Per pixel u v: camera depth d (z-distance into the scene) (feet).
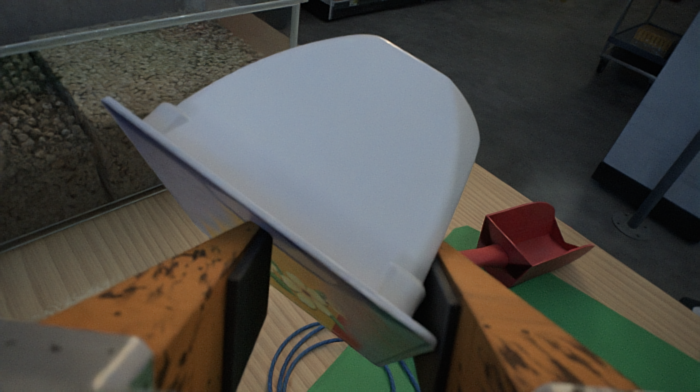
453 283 0.255
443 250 0.309
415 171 0.313
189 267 0.229
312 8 10.213
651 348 1.421
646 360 1.385
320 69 0.348
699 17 5.168
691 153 5.339
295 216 0.283
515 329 0.200
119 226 1.506
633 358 1.384
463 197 1.875
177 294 0.197
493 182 1.981
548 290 1.543
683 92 5.577
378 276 0.271
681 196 6.040
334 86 0.342
